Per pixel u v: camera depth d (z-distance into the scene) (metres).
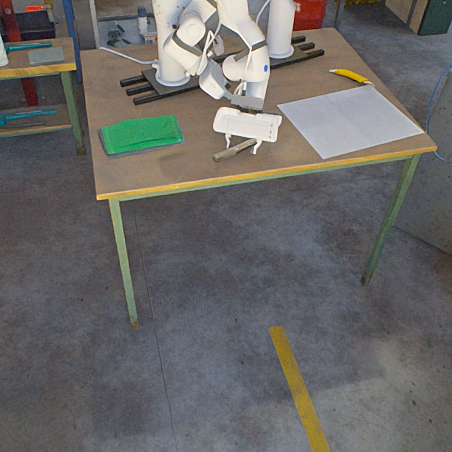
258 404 1.832
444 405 1.847
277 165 1.555
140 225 2.432
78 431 1.750
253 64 1.421
